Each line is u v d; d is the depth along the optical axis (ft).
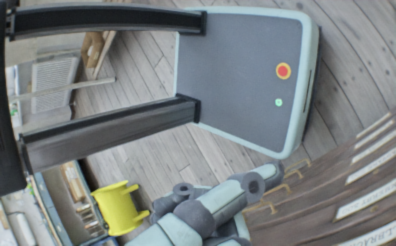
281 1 2.679
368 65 2.067
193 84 3.008
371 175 1.018
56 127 1.959
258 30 2.201
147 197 6.348
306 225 1.116
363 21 1.948
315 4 2.353
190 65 2.970
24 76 6.207
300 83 2.032
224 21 2.456
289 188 2.011
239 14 2.301
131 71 5.500
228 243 0.315
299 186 1.984
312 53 1.970
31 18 1.263
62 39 5.598
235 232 0.346
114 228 5.754
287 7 2.647
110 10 1.762
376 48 1.922
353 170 1.326
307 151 2.936
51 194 9.405
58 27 1.468
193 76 2.977
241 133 2.653
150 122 2.519
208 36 2.664
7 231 6.865
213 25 2.574
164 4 4.230
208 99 2.889
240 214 0.394
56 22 1.441
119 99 6.205
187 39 2.903
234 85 2.577
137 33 5.032
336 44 2.318
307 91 2.105
